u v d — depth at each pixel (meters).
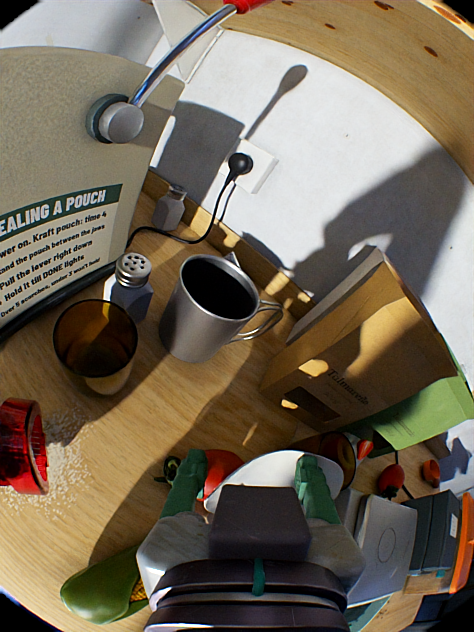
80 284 0.231
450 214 0.245
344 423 0.280
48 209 0.126
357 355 0.212
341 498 0.198
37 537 0.058
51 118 0.069
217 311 0.330
